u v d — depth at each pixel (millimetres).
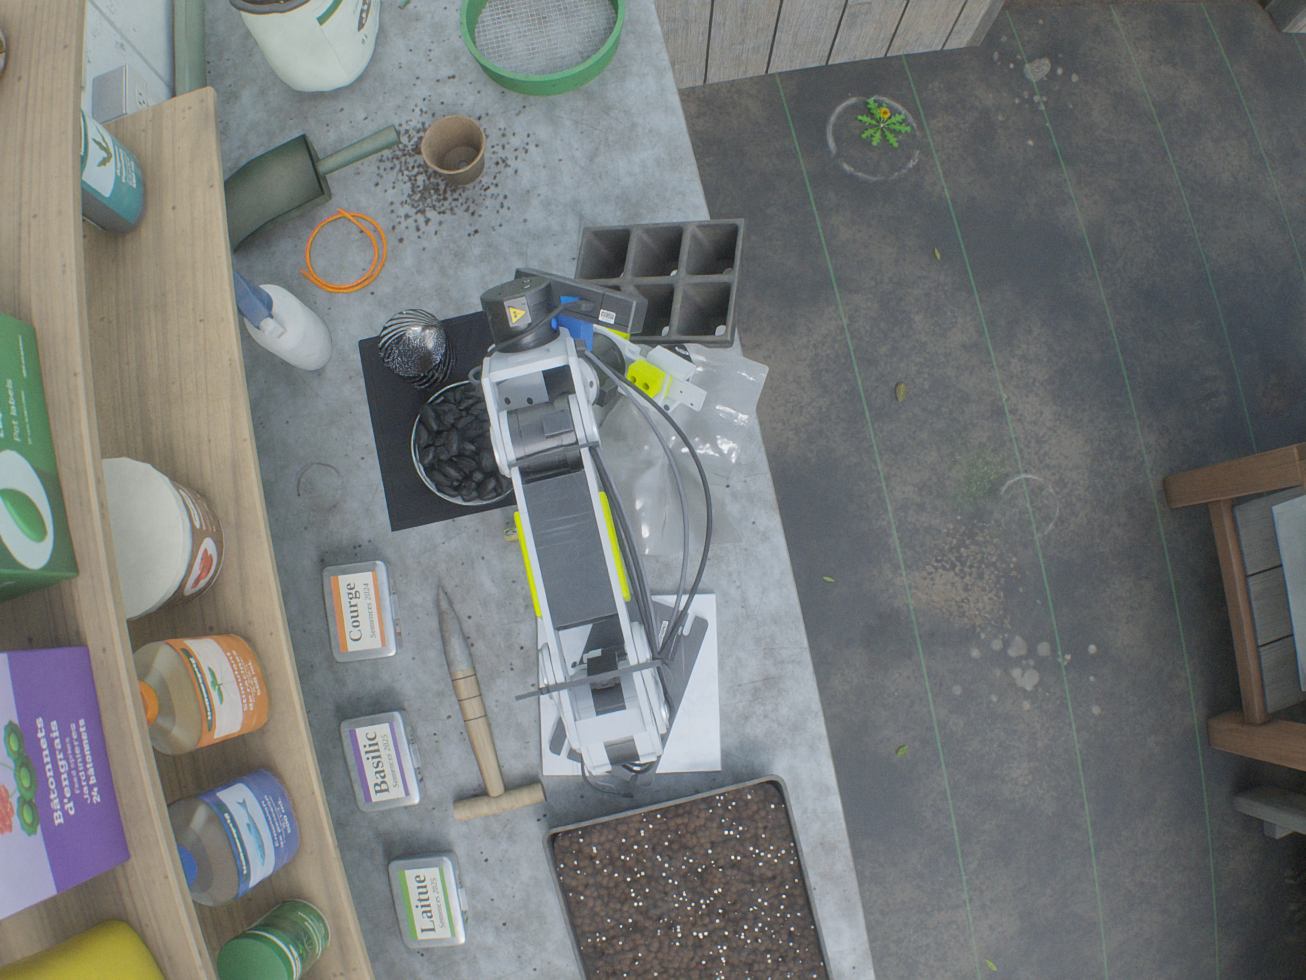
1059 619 2180
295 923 792
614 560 833
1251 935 2104
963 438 2216
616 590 828
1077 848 2132
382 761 1231
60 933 555
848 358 2232
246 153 1348
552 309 915
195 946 558
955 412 2221
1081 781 2146
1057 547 2194
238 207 1336
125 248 904
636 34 1362
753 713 1279
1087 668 2170
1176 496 2149
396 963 1248
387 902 1256
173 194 909
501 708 1280
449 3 1368
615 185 1341
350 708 1279
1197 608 2180
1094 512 2201
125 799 564
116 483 768
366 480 1306
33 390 572
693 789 1270
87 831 518
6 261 596
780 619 1289
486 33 1363
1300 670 1929
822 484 2207
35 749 485
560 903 1198
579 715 858
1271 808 1950
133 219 887
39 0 615
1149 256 2256
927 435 2217
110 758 567
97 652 572
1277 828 1936
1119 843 2132
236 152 1348
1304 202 2273
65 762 514
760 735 1276
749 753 1274
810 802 1268
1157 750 2151
